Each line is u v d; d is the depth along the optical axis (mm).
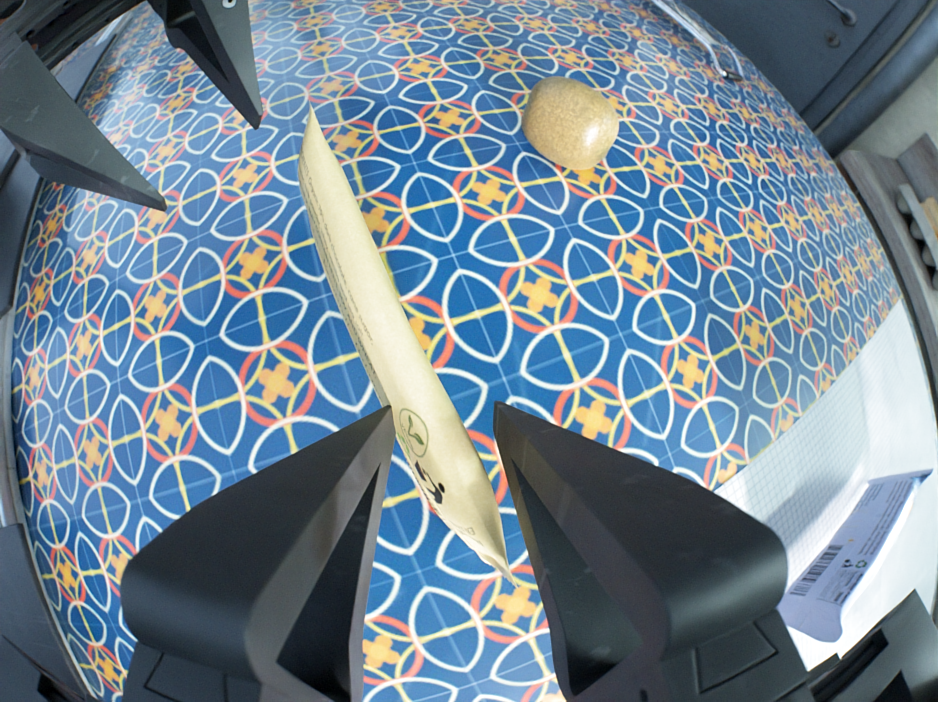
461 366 153
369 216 167
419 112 190
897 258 307
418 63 205
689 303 175
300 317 150
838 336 190
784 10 495
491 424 148
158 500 120
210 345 142
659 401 159
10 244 109
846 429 170
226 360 141
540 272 169
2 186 118
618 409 155
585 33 245
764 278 190
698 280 180
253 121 92
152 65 194
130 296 141
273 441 135
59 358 125
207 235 155
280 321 149
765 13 559
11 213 114
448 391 149
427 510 136
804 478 157
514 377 154
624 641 56
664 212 190
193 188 162
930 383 289
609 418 154
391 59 204
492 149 187
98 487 114
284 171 170
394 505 135
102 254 145
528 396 153
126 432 125
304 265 157
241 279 151
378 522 82
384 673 114
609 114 148
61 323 130
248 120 93
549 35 235
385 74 198
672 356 166
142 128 172
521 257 170
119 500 115
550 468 62
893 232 300
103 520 110
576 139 156
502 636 124
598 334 164
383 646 118
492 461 144
